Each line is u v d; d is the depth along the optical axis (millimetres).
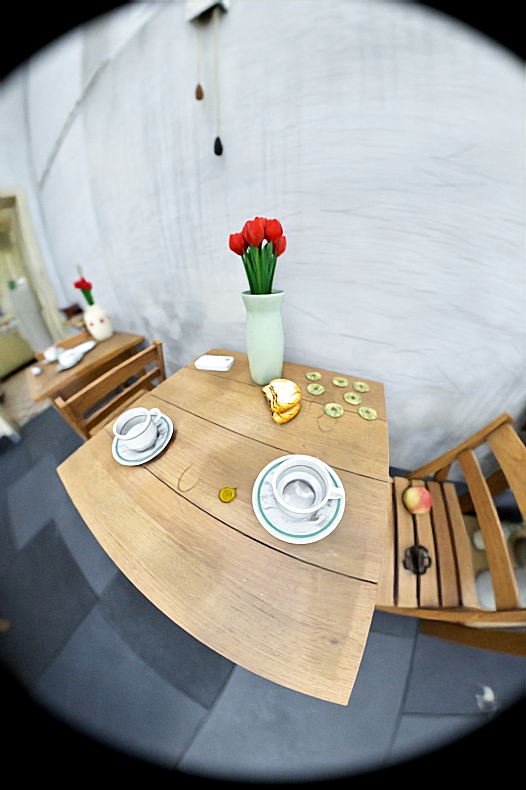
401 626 341
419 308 367
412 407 516
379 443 331
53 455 944
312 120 208
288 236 399
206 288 589
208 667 263
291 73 137
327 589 151
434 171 190
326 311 477
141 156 348
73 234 713
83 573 439
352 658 82
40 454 922
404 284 354
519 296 227
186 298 651
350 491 259
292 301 500
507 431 266
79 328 1346
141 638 301
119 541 180
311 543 201
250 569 175
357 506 238
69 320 1133
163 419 367
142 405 430
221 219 428
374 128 182
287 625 120
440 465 424
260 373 462
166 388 491
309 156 265
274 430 370
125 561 159
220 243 474
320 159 263
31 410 1327
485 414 403
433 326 372
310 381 507
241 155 301
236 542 203
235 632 112
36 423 1181
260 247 323
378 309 415
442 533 337
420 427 540
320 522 214
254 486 255
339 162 254
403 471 690
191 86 180
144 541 188
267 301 354
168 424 354
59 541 514
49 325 1516
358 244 349
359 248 354
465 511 494
